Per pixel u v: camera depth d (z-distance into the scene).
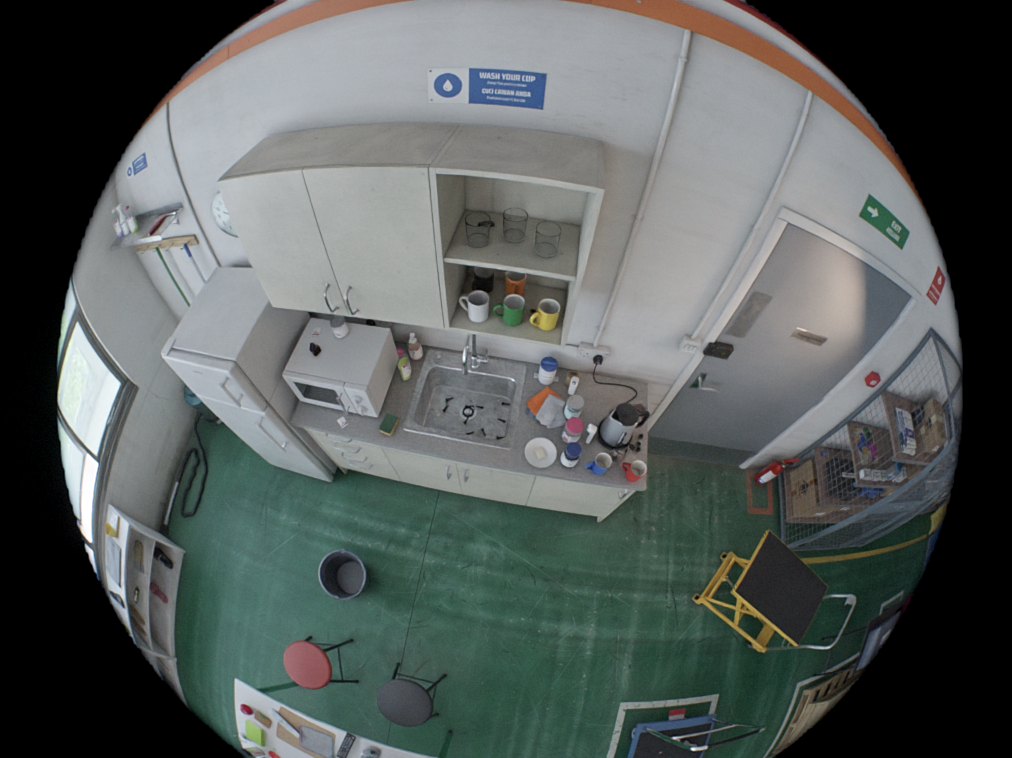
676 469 2.840
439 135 1.041
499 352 2.139
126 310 1.759
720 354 1.779
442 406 2.194
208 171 1.245
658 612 2.301
